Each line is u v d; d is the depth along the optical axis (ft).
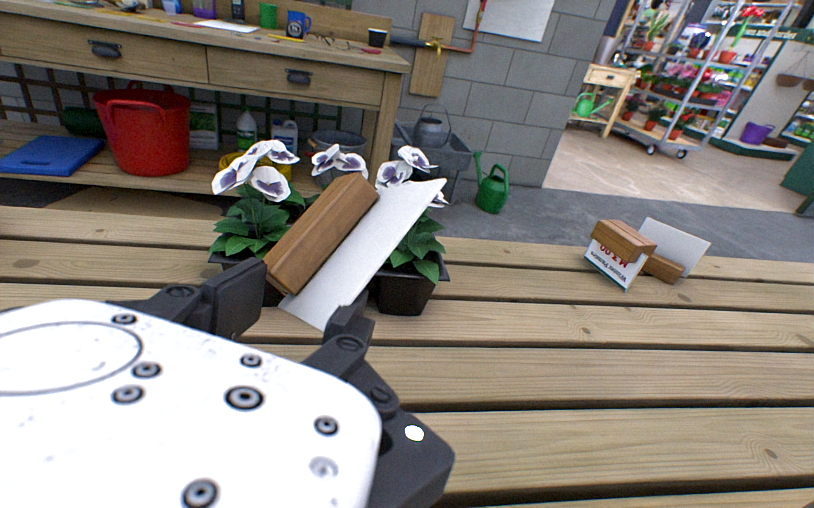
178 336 0.326
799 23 23.934
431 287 1.310
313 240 0.620
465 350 1.292
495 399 1.144
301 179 6.453
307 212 0.685
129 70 4.669
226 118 8.089
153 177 5.735
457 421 1.059
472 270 1.711
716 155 17.193
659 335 1.525
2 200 5.782
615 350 1.408
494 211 8.064
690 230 9.081
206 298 0.469
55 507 0.172
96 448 0.202
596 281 1.797
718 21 28.107
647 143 17.136
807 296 1.997
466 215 7.834
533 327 1.446
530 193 9.481
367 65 4.891
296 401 0.282
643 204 10.126
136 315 0.345
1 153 5.609
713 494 0.999
